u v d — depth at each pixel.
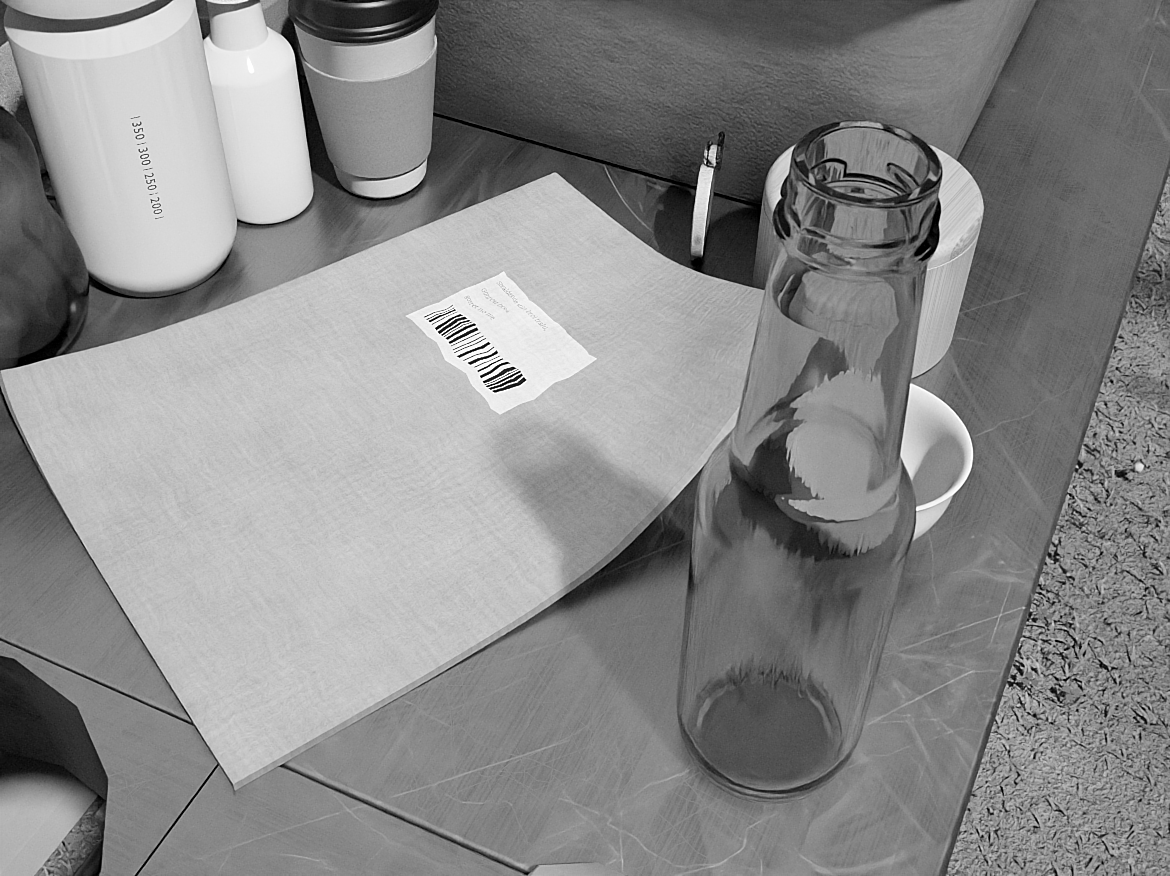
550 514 0.560
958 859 1.457
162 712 0.505
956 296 0.611
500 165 0.732
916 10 0.594
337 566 0.546
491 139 0.747
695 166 0.706
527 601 0.533
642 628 0.534
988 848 1.466
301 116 0.675
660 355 0.605
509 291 0.658
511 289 0.659
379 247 0.678
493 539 0.555
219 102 0.647
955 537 0.566
